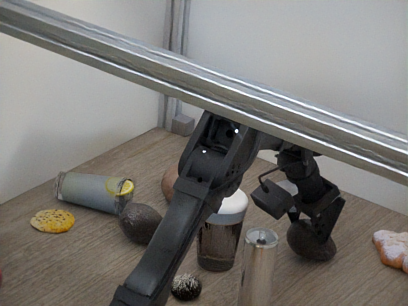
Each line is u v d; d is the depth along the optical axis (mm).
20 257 2101
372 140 1230
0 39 2109
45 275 2055
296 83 2424
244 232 2252
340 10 2300
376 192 2391
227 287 2070
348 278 2130
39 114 2278
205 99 1352
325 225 2115
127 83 2496
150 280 1730
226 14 2475
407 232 2303
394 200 2370
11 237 2161
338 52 2336
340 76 2352
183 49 2562
